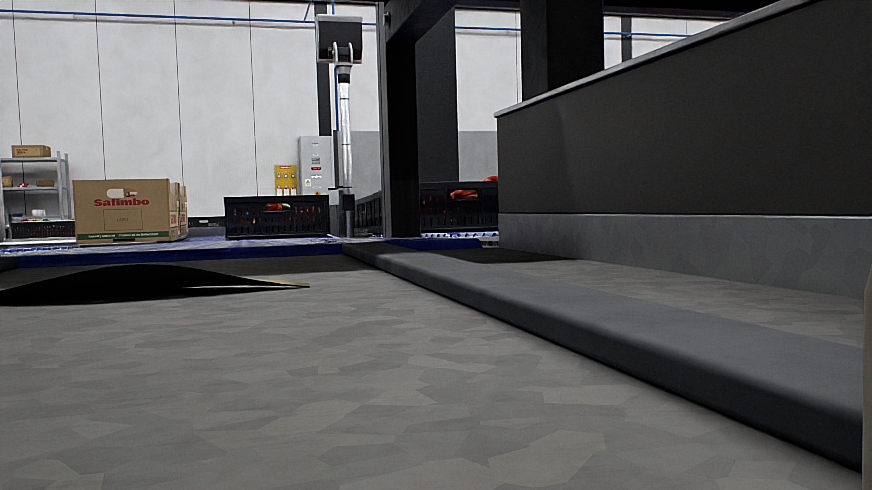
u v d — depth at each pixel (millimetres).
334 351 168
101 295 300
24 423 117
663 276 313
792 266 259
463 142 7483
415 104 1210
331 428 109
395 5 1105
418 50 4490
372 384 136
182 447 103
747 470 88
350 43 2896
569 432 104
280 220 2832
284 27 10185
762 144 272
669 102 329
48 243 3160
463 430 107
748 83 278
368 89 10533
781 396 97
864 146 227
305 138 10032
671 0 1251
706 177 305
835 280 240
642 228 355
